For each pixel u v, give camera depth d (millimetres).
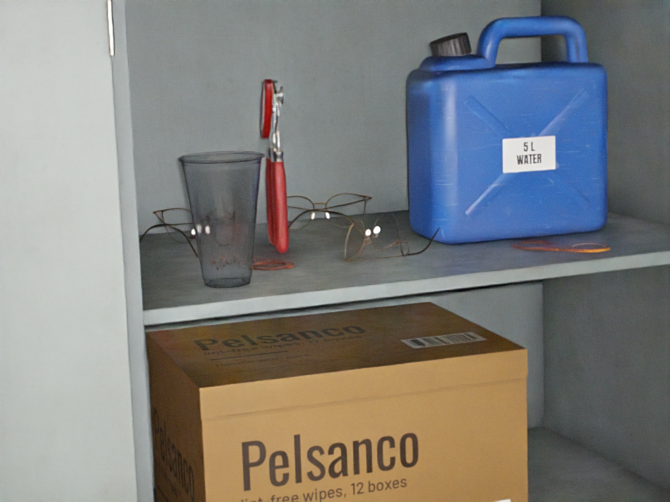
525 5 2068
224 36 1909
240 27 1916
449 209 1724
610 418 2004
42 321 1351
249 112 1938
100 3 1327
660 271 1856
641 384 1923
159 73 1884
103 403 1384
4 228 1325
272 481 1600
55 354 1360
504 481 1695
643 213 1880
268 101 1690
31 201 1330
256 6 1920
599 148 1769
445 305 2092
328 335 1778
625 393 1962
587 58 1802
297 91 1959
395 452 1644
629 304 1932
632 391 1945
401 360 1644
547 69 1737
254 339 1771
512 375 1676
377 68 1998
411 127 1783
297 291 1493
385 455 1640
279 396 1587
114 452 1396
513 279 1579
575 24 1786
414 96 1764
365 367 1618
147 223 1908
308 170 1982
